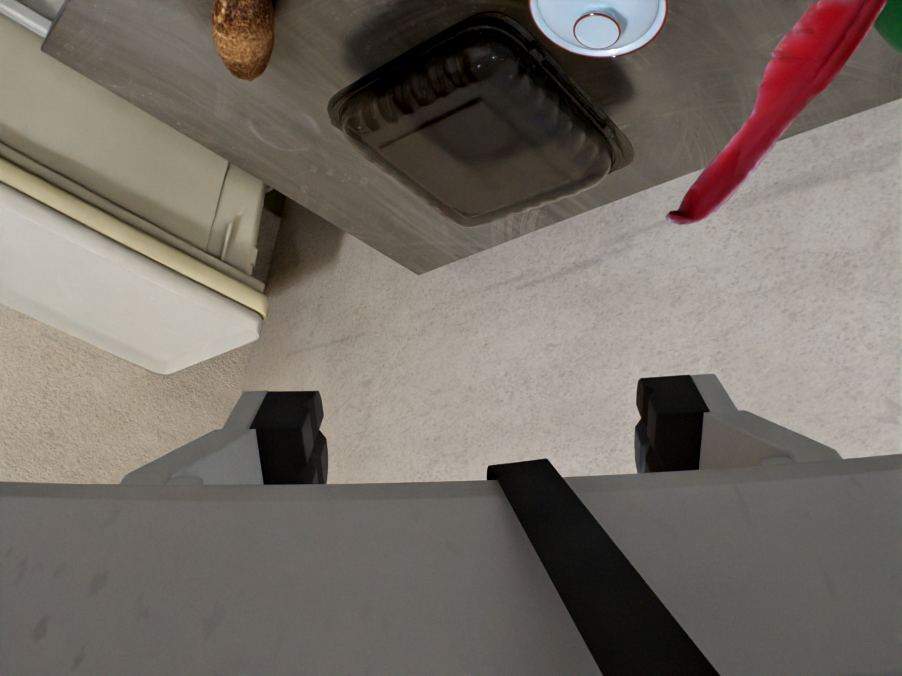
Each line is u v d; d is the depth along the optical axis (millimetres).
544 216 910
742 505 89
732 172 423
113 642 74
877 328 687
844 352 705
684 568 80
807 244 772
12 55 999
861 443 664
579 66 685
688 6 600
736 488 92
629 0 514
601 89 707
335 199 944
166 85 787
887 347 673
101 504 96
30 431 1268
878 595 73
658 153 774
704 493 92
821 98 658
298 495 97
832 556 79
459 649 72
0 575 83
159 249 1097
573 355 964
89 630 75
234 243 1225
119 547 88
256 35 632
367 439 1215
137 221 1094
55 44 741
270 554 87
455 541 87
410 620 76
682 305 868
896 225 701
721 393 136
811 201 783
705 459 131
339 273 1446
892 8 408
